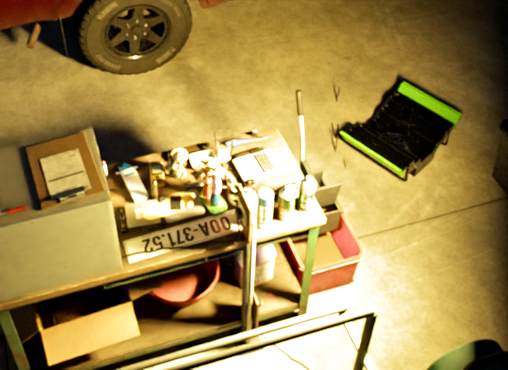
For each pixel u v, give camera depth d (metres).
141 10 4.685
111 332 3.166
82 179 2.646
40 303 3.503
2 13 4.404
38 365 3.269
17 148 2.780
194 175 3.044
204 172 3.035
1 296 2.750
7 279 2.694
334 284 3.677
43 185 2.632
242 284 3.221
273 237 2.986
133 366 2.481
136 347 3.319
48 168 2.693
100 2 4.534
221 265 3.636
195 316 3.428
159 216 3.008
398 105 4.435
